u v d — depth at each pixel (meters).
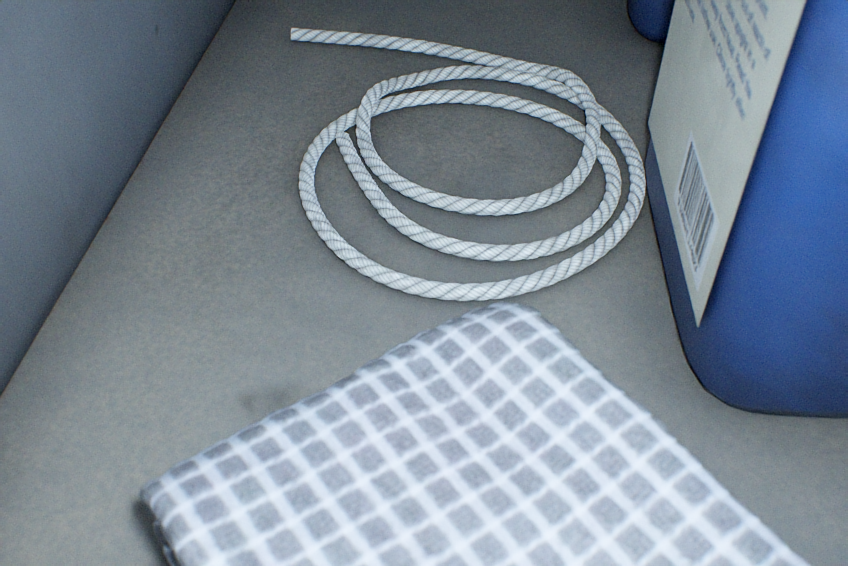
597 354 0.394
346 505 0.258
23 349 0.395
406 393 0.290
